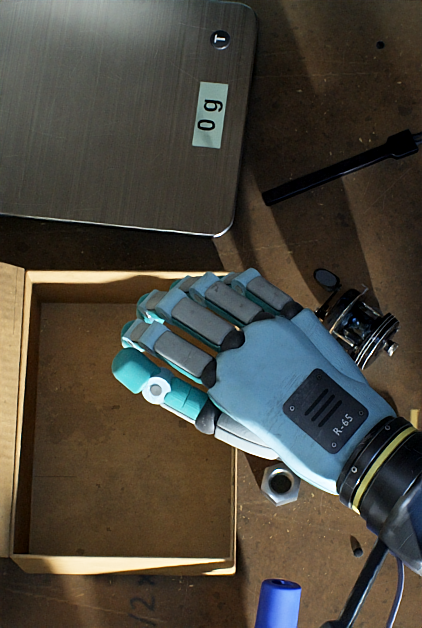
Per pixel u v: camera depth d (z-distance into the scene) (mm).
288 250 1377
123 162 1375
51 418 1335
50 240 1385
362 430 906
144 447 1325
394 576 1293
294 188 1385
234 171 1370
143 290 1327
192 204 1362
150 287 1319
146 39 1408
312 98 1418
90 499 1314
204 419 921
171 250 1380
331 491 918
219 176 1369
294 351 911
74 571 1285
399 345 1319
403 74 1423
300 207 1388
